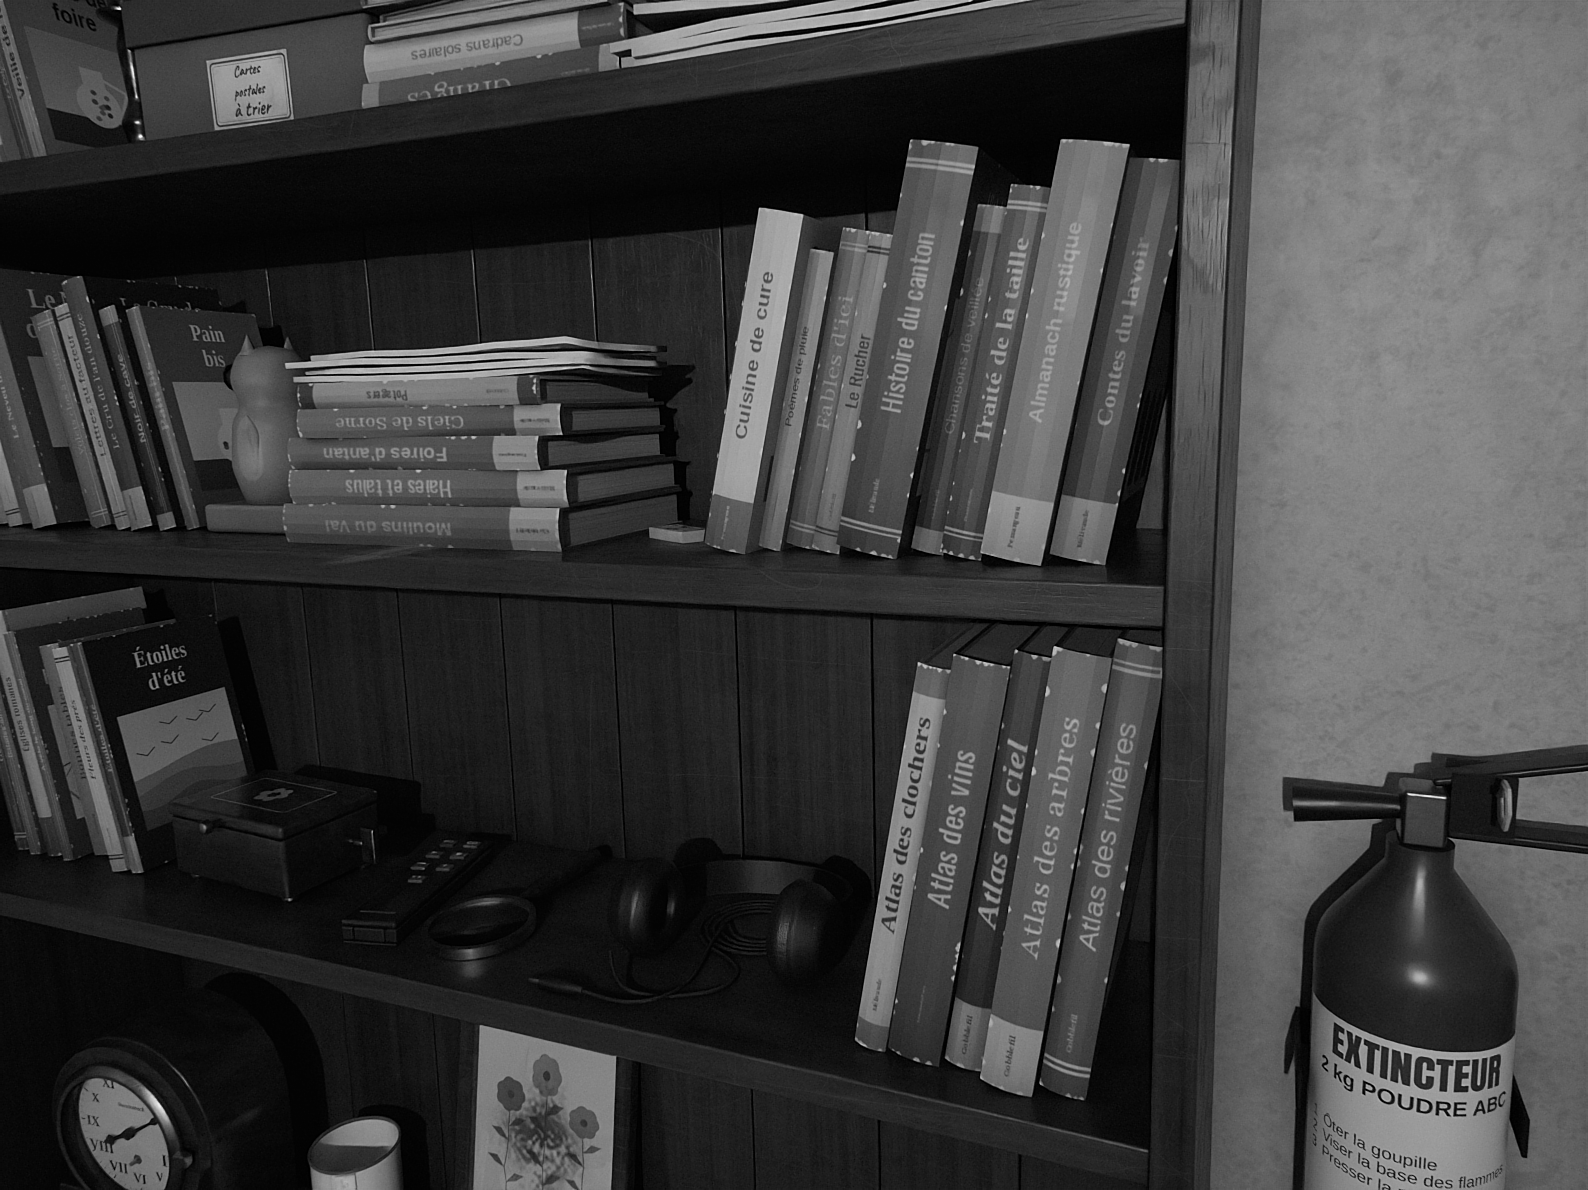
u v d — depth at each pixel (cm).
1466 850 73.0
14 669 100.0
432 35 69.4
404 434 76.3
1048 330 58.3
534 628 98.1
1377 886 68.4
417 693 104.7
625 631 94.4
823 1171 95.8
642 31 67.4
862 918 85.8
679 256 86.6
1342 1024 68.3
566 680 97.7
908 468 63.5
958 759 62.6
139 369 90.0
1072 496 60.4
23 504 97.1
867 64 55.3
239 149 71.8
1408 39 67.0
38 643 100.9
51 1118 112.6
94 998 115.9
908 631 84.4
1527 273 66.6
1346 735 74.7
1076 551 60.7
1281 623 75.1
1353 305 70.3
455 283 95.2
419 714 105.0
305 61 74.3
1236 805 78.2
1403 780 68.7
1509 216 66.5
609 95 61.0
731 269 85.0
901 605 59.4
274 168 73.5
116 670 98.4
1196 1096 57.1
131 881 96.8
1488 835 65.5
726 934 83.8
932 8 55.1
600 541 76.2
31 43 85.8
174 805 95.1
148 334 89.5
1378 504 71.7
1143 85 58.8
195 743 104.0
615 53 62.7
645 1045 71.3
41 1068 111.4
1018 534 60.7
